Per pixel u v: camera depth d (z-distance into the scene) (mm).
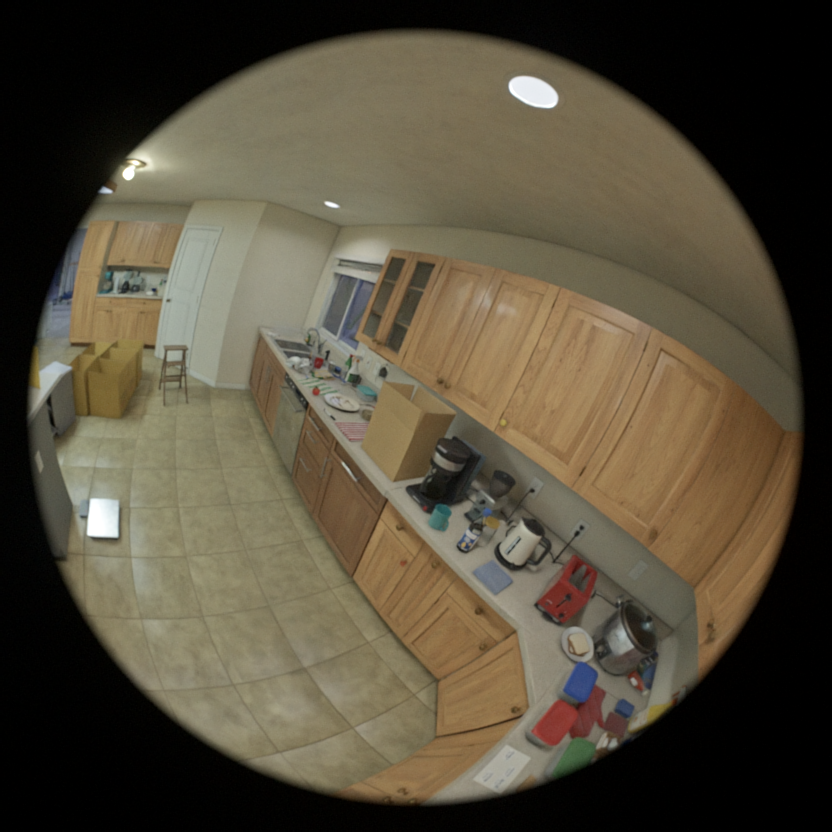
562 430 1127
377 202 1886
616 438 958
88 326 2004
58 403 921
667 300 968
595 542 1235
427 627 1245
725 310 654
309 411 2099
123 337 2688
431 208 1688
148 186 1265
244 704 644
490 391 1381
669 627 760
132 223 1906
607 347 983
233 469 2222
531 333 1227
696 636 486
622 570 1095
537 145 582
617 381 957
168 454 1904
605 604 1058
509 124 523
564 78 199
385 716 906
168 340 3057
